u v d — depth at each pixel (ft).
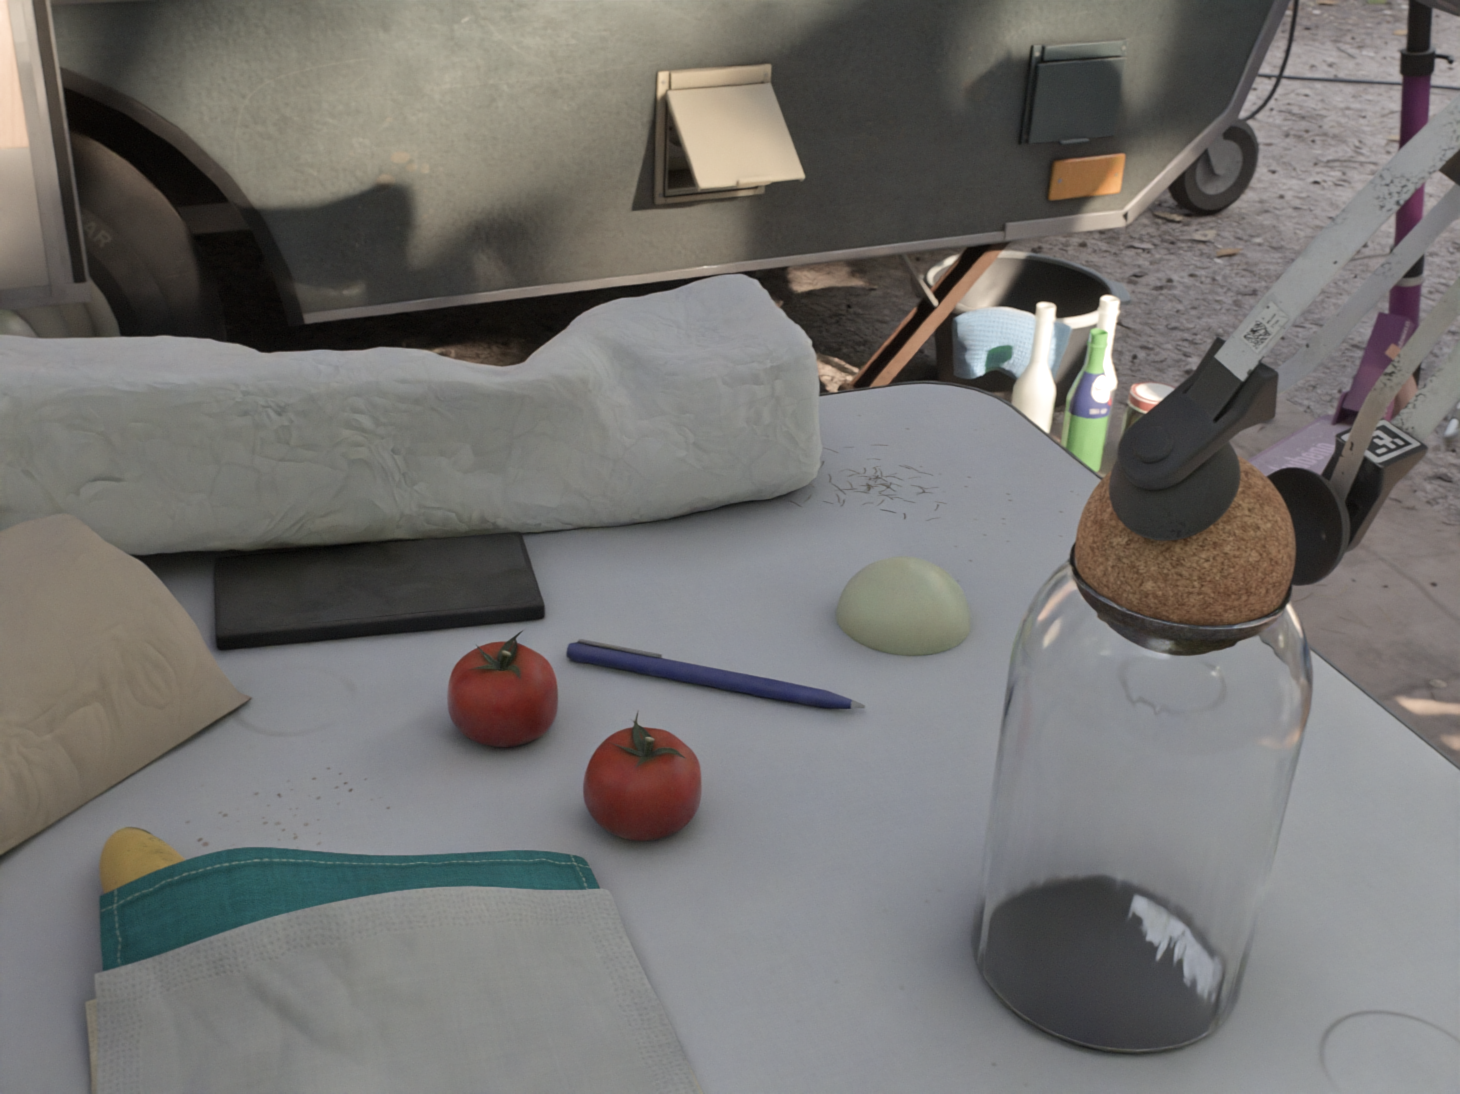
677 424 2.988
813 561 3.006
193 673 2.483
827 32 7.125
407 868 2.135
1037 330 8.536
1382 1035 2.100
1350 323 1.741
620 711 2.601
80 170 6.372
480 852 2.212
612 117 6.916
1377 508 1.943
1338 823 2.449
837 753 2.536
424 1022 1.988
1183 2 7.764
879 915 2.242
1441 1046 2.089
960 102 7.535
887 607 2.764
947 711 2.640
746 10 6.937
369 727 2.538
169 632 2.457
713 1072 2.001
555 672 2.681
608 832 2.360
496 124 6.735
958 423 3.503
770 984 2.127
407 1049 1.969
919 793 2.464
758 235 7.434
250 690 2.604
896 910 2.252
